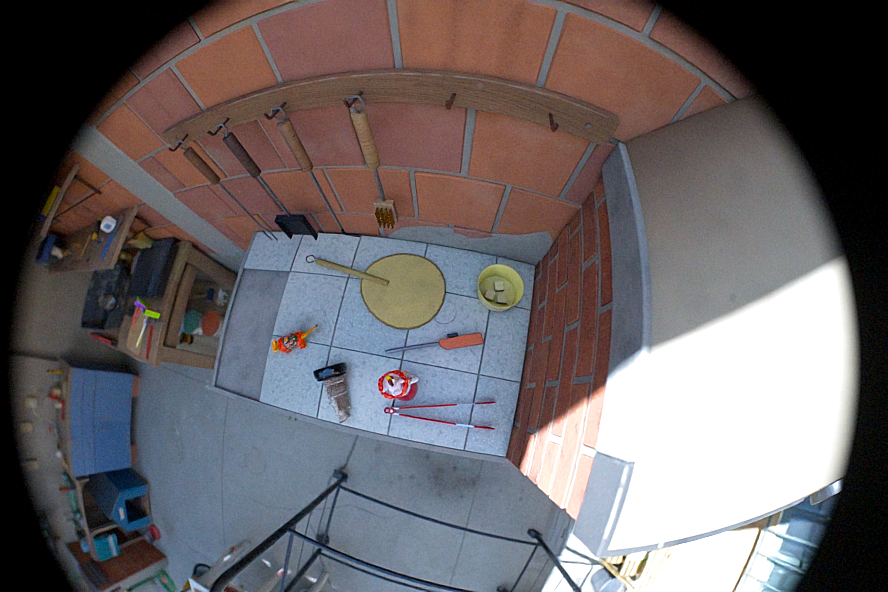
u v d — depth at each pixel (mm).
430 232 748
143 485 1507
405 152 453
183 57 124
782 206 90
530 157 400
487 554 1556
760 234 123
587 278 441
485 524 1579
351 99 296
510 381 763
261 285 811
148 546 1452
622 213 301
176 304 939
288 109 302
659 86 154
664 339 237
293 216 635
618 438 268
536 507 1583
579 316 467
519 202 546
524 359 782
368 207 670
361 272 776
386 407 743
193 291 1499
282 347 734
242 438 1640
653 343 249
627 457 243
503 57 210
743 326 152
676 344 223
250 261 809
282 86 251
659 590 1004
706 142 157
